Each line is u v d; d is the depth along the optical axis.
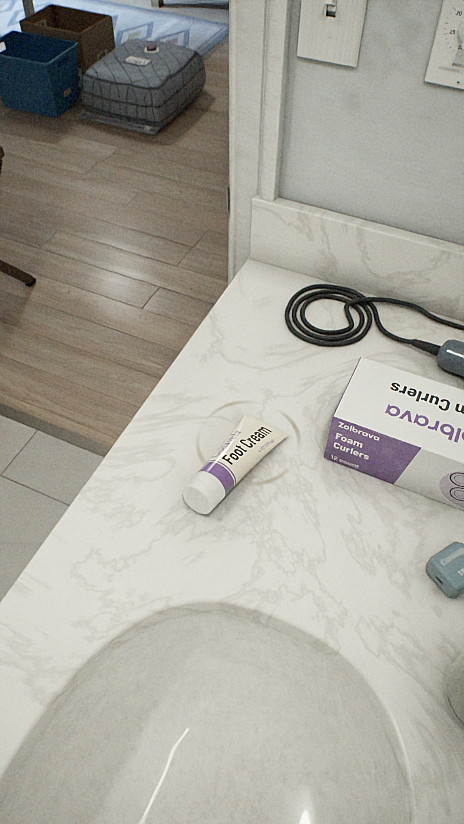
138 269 2.254
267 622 0.596
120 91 2.792
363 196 0.784
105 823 0.603
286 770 0.631
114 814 0.608
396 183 0.753
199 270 2.253
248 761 0.639
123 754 0.633
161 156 2.748
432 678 0.544
